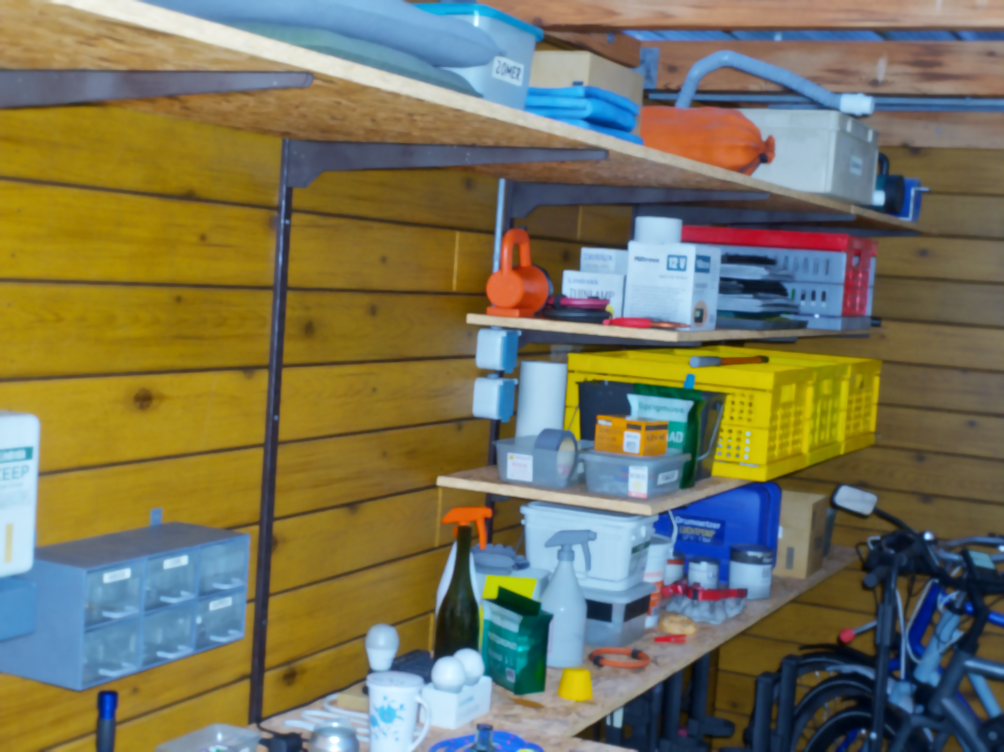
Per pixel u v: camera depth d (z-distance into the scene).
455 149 2.314
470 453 3.155
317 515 2.648
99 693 2.097
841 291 3.731
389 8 1.742
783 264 3.797
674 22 2.716
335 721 2.429
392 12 1.743
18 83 1.672
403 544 2.934
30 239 1.965
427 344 2.943
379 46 1.752
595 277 3.151
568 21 2.797
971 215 4.469
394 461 2.872
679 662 3.106
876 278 4.597
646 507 2.813
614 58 3.571
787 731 3.604
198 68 1.549
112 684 2.195
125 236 2.130
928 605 4.139
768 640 4.786
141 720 2.265
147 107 2.040
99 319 2.097
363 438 2.763
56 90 1.648
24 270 1.961
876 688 3.253
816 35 3.552
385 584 2.885
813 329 3.764
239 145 2.345
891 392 4.589
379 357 2.785
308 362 2.579
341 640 2.759
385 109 1.841
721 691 4.858
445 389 3.028
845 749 4.301
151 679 2.275
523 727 2.589
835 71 3.560
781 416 3.385
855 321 3.881
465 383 3.103
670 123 3.064
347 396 2.698
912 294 4.551
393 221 2.803
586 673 2.791
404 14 1.763
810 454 3.607
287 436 2.540
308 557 2.634
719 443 3.415
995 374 4.454
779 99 3.651
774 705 4.782
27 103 1.667
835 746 4.433
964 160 4.472
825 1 2.607
